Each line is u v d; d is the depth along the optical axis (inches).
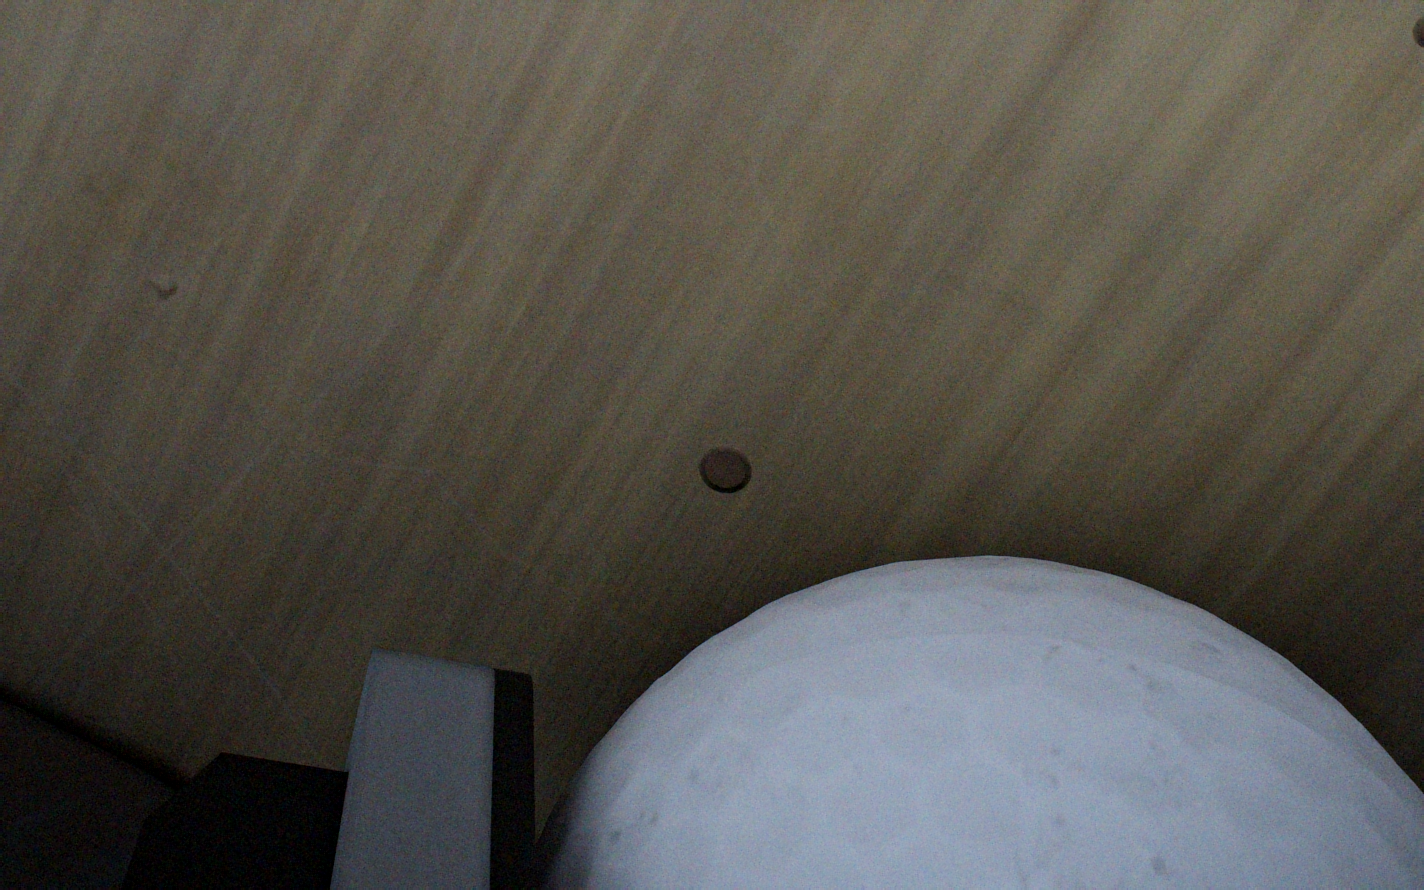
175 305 3.61
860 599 2.82
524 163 3.38
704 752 2.61
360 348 3.58
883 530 3.53
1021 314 3.33
